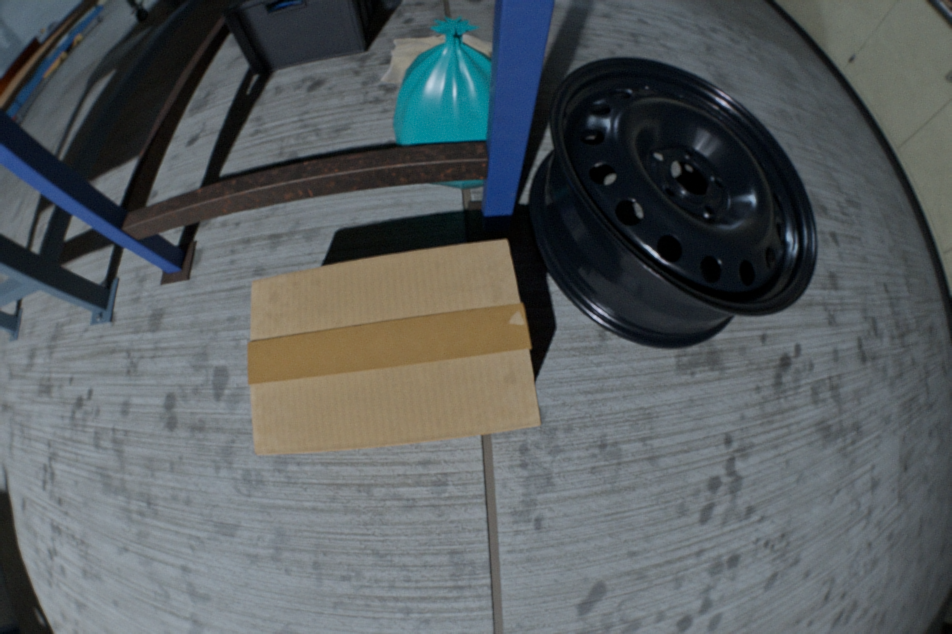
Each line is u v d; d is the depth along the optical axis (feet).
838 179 1.970
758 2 3.047
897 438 1.395
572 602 1.345
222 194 1.239
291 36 1.905
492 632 1.318
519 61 0.792
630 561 1.384
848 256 1.769
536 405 1.094
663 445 1.514
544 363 1.619
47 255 1.162
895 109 1.639
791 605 1.205
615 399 1.573
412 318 1.160
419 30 2.263
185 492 1.470
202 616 1.288
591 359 1.620
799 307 1.669
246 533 1.430
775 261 1.262
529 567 1.398
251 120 2.056
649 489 1.466
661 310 1.371
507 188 1.400
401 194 1.843
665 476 1.478
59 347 1.676
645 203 1.188
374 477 1.507
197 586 1.337
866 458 1.396
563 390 1.588
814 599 1.185
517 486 1.491
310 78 2.142
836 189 1.935
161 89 2.321
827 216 1.852
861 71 1.937
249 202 1.308
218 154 1.990
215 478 1.494
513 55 0.772
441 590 1.377
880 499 1.296
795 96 2.250
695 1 2.672
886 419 1.446
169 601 1.294
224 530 1.429
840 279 1.719
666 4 2.554
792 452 1.462
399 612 1.348
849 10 1.478
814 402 1.523
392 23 2.309
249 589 1.354
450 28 1.064
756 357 1.602
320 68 2.170
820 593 1.189
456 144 1.258
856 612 1.057
